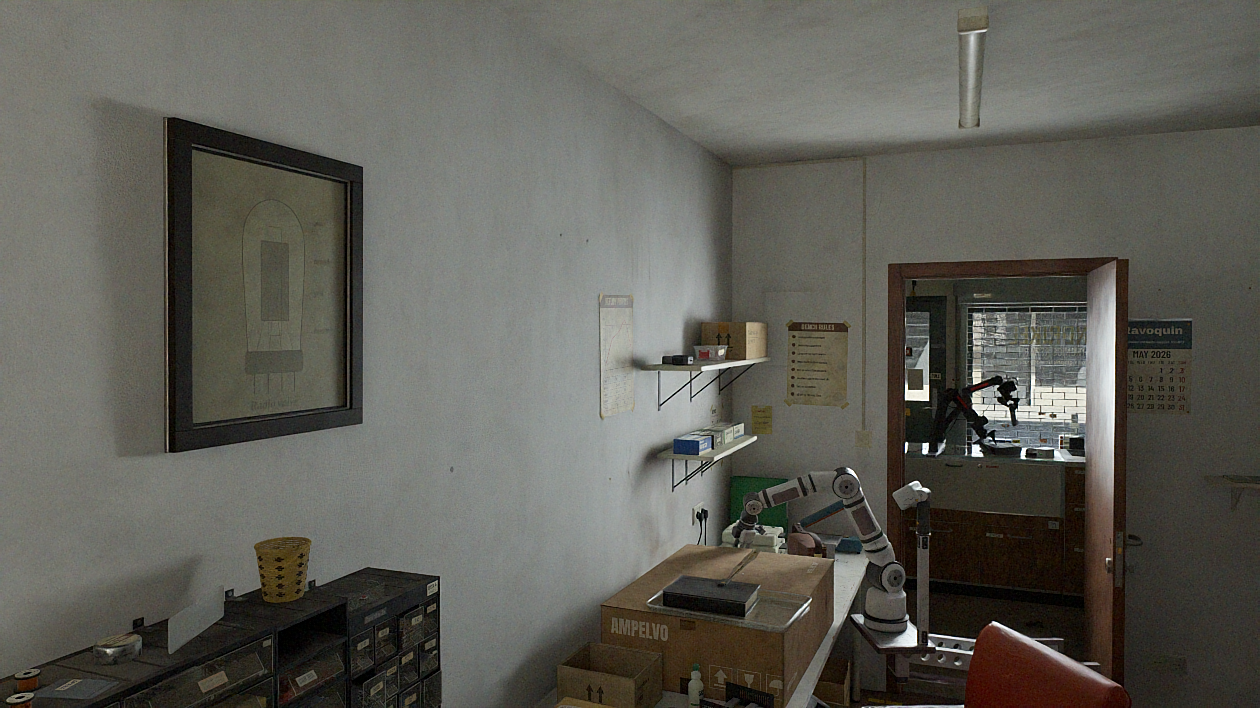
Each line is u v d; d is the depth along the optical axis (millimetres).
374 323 1792
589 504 2807
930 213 4082
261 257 1484
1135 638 3794
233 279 1429
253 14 1486
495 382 2248
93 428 1220
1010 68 2779
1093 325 3608
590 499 2814
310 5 1614
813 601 2746
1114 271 3082
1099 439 3417
